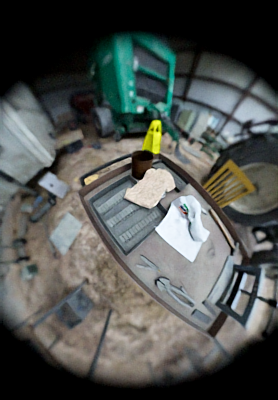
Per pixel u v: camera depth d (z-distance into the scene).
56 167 1.393
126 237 0.232
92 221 0.224
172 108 2.689
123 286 0.728
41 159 0.697
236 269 0.191
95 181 0.276
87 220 1.005
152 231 0.238
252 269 0.120
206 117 2.105
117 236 0.241
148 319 0.532
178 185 0.358
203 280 0.198
